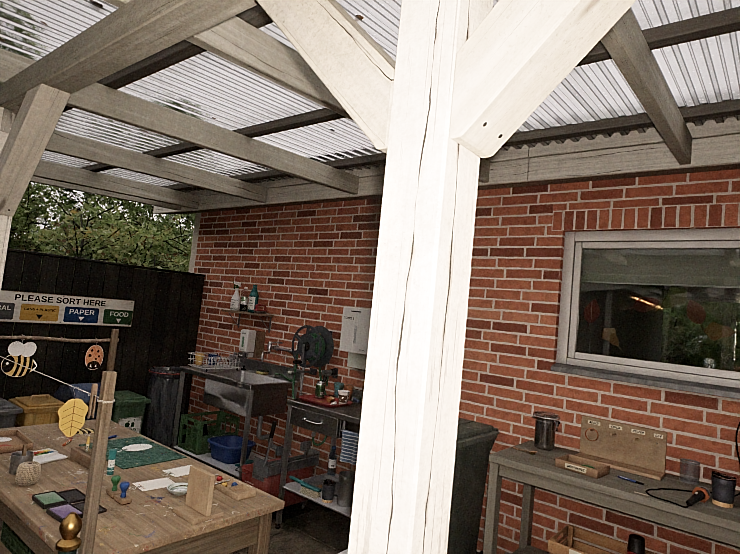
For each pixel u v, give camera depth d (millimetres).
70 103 2102
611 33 1272
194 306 5186
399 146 681
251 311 4553
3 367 2552
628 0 593
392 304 657
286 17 873
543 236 3087
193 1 1099
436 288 628
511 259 3196
